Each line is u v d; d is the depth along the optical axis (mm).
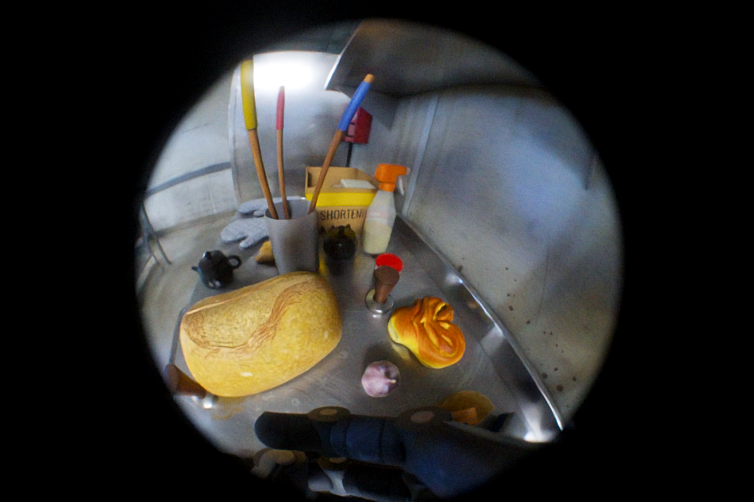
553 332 153
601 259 81
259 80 346
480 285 302
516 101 123
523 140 152
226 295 144
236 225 390
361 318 294
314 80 495
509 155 187
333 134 798
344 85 323
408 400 191
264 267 331
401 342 255
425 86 260
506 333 231
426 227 438
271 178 816
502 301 254
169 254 1057
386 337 273
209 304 120
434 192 384
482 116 199
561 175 117
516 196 201
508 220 226
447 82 204
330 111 682
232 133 492
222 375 95
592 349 78
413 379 219
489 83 140
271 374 131
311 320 170
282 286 170
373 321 294
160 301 633
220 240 361
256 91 390
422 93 306
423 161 393
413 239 464
